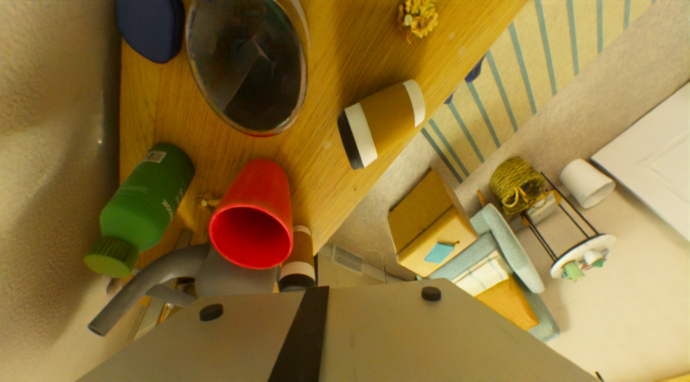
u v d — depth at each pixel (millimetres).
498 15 224
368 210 1587
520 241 1906
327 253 1734
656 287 1206
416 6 206
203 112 243
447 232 1192
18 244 175
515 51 1006
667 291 1168
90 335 399
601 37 1011
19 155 151
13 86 131
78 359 378
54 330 272
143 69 206
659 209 1210
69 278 269
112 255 175
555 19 935
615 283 1352
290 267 325
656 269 1226
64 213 221
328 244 1776
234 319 53
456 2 212
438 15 217
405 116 229
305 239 368
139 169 221
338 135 290
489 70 1051
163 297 270
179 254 298
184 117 243
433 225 1211
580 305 1461
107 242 177
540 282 1467
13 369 217
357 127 228
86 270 306
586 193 1459
